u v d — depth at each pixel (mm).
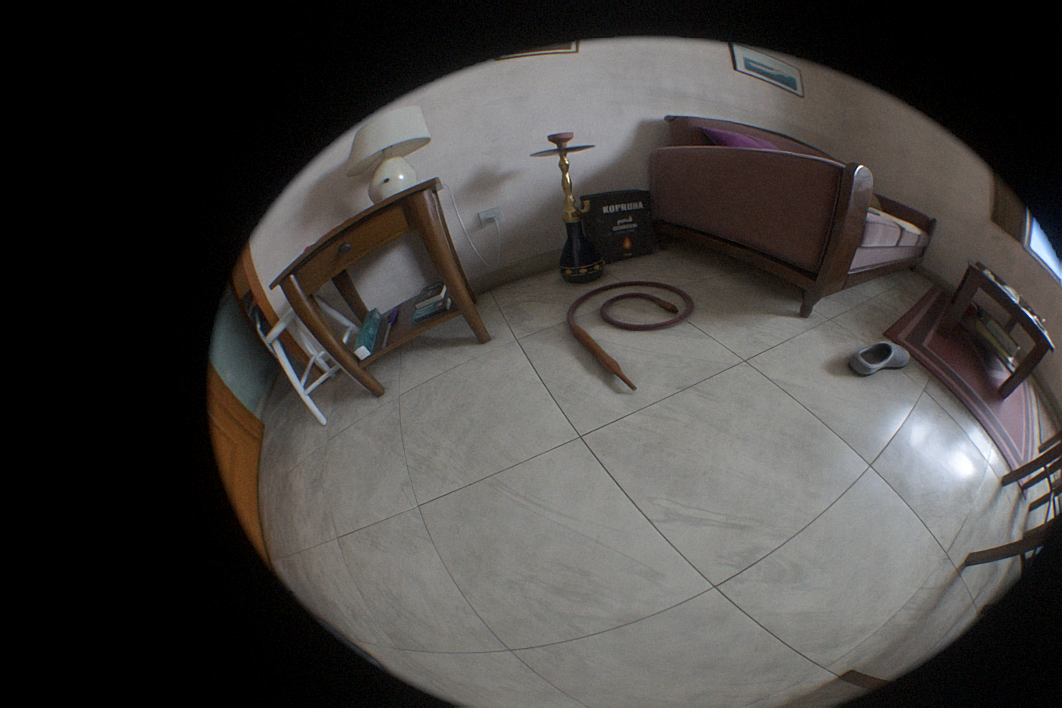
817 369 637
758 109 556
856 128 584
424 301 654
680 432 539
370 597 201
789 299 853
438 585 296
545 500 449
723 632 263
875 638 154
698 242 890
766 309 807
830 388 596
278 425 513
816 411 556
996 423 447
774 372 633
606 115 495
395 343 559
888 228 549
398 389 636
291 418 550
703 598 319
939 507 347
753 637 246
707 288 889
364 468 458
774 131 688
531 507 438
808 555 352
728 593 322
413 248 641
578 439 533
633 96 413
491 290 971
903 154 524
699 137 608
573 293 893
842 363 650
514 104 293
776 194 516
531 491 460
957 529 285
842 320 782
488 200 661
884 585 261
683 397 594
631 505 444
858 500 409
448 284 536
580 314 804
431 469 478
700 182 665
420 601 252
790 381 614
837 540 362
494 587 319
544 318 802
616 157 720
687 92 421
